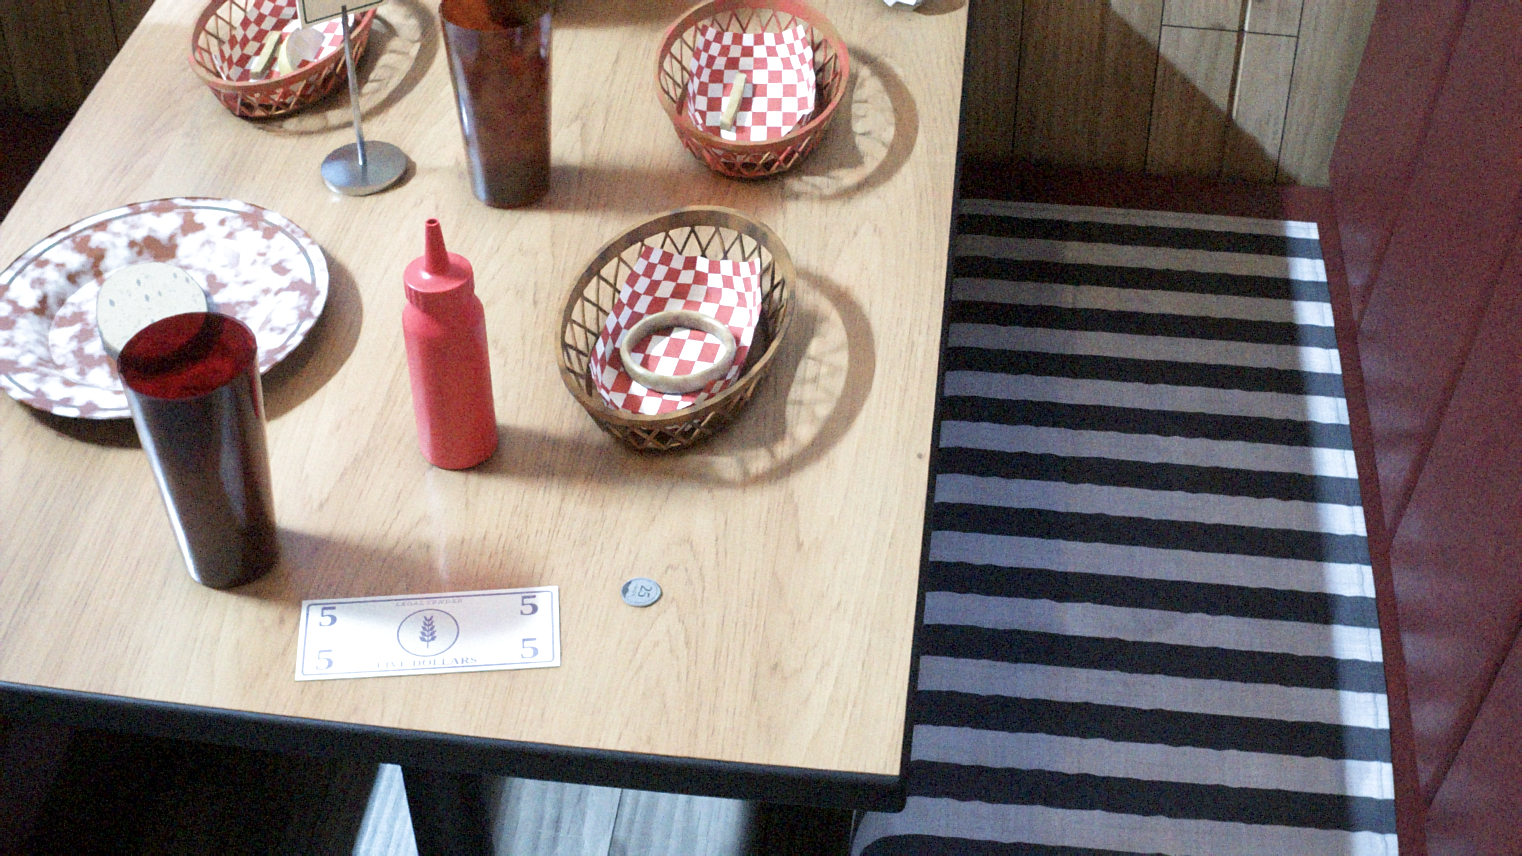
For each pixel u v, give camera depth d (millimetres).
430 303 1271
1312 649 1629
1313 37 2059
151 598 1264
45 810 1812
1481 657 1400
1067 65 2119
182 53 1771
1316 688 1596
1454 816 1394
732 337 1429
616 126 1668
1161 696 1593
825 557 1292
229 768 2130
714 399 1329
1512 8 1541
